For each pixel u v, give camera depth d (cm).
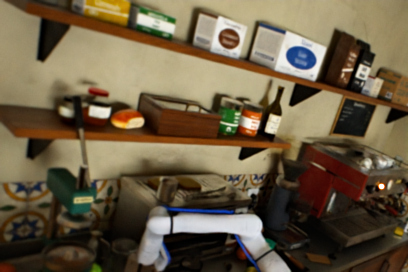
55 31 115.8
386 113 316.8
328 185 236.0
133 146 162.7
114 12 120.4
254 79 195.1
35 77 125.6
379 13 247.0
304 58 186.2
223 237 187.3
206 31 148.4
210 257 183.6
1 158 129.1
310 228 260.0
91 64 136.2
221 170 207.4
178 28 153.5
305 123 242.8
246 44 181.5
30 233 147.7
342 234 233.1
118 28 116.4
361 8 231.4
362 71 234.7
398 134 333.7
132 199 157.7
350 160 228.7
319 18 209.2
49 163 141.1
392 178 251.3
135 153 164.9
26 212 143.0
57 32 115.0
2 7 111.8
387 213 326.8
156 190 160.3
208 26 147.7
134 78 149.7
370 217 277.4
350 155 259.3
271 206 226.2
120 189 162.9
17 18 115.4
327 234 239.6
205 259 181.6
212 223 137.9
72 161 146.9
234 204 178.0
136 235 157.6
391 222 282.2
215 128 162.9
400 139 332.9
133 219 158.2
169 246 179.6
